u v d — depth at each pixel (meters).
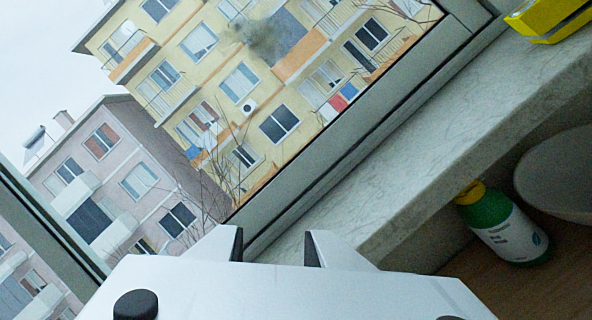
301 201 0.523
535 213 0.397
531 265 0.351
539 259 0.347
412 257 0.442
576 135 0.374
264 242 0.530
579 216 0.304
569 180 0.374
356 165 0.514
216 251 0.086
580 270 0.322
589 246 0.332
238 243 0.096
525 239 0.347
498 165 0.430
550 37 0.370
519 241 0.348
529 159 0.394
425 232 0.440
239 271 0.053
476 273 0.393
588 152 0.370
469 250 0.423
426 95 0.503
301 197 0.543
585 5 0.365
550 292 0.326
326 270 0.053
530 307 0.328
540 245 0.347
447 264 0.431
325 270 0.053
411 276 0.052
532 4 0.371
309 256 0.093
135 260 0.056
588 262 0.323
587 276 0.315
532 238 0.347
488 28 0.493
